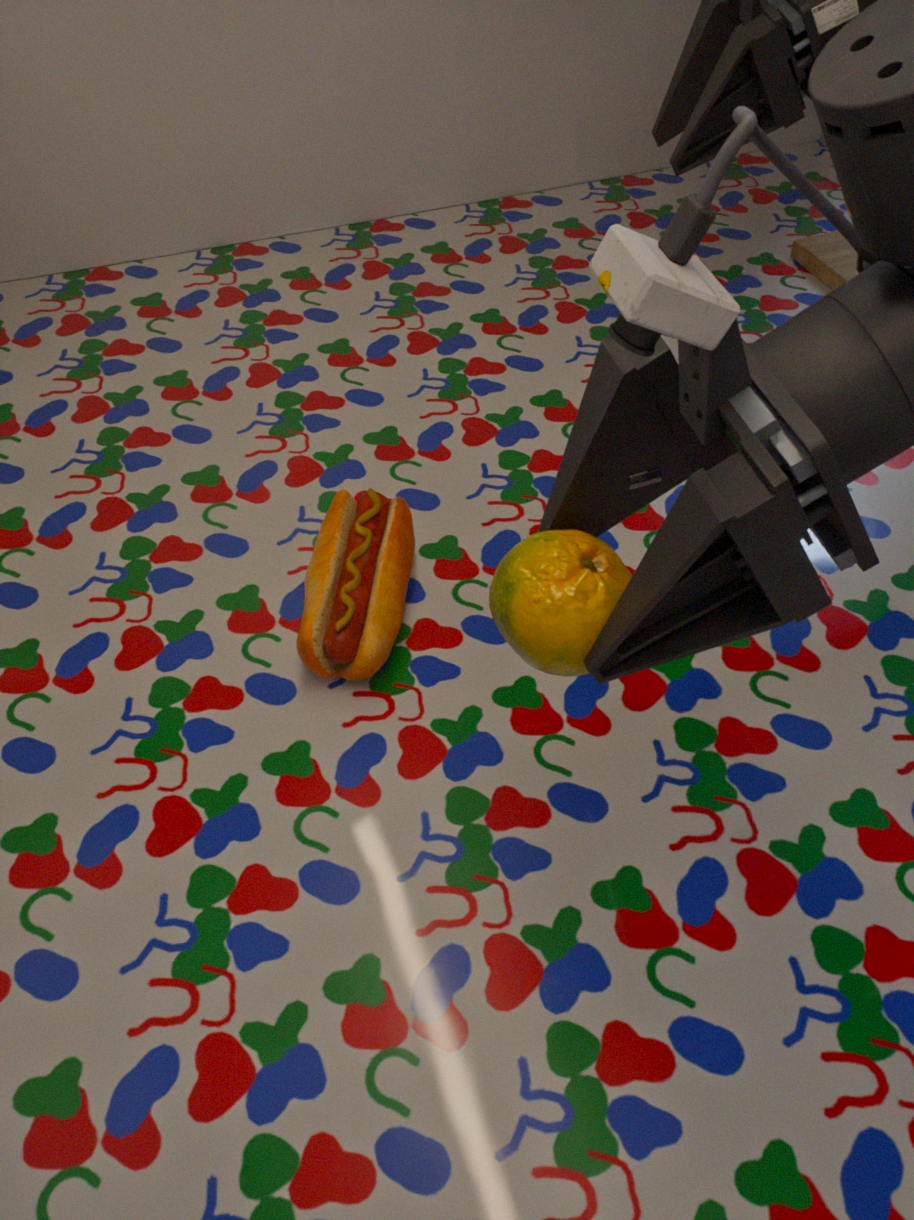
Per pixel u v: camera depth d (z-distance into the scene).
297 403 0.874
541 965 0.523
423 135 1.069
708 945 0.529
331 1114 0.476
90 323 0.970
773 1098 0.478
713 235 1.072
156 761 0.616
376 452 0.825
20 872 0.566
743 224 1.087
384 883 0.557
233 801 0.595
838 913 0.541
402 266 1.039
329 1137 0.469
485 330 0.951
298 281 1.021
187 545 0.751
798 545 0.350
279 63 0.980
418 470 0.808
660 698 0.643
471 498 0.783
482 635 0.683
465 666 0.664
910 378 0.350
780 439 0.344
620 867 0.561
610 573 0.412
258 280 1.023
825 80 0.317
